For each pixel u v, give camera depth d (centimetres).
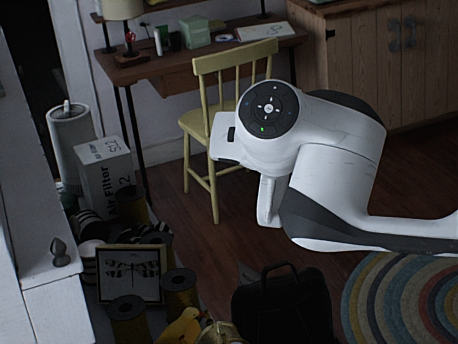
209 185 392.2
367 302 295.8
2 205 107.4
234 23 391.4
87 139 202.8
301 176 84.7
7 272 89.4
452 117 432.3
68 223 101.8
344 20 371.2
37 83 554.0
